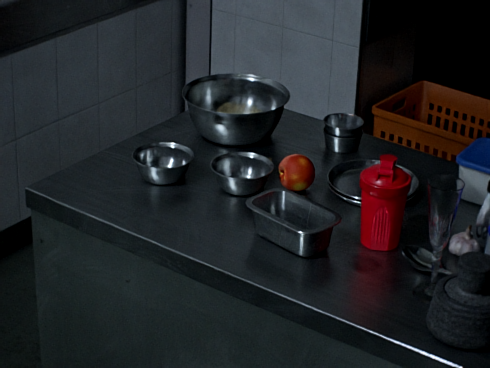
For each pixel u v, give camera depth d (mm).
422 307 1915
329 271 2012
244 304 2011
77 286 2286
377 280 1990
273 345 2006
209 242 2090
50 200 2224
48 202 2230
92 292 2263
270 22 3871
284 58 3890
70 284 2297
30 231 3877
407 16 3871
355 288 1964
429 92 4039
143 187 2279
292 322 1956
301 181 2246
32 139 3750
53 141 3840
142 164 2332
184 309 2113
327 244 2064
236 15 3949
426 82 4034
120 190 2263
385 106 3860
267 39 3905
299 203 2121
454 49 5196
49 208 2235
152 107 4236
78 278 2275
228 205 2222
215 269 2012
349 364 1913
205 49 4201
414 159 2442
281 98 2524
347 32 3697
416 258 2045
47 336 2408
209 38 4170
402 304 1922
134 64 4073
